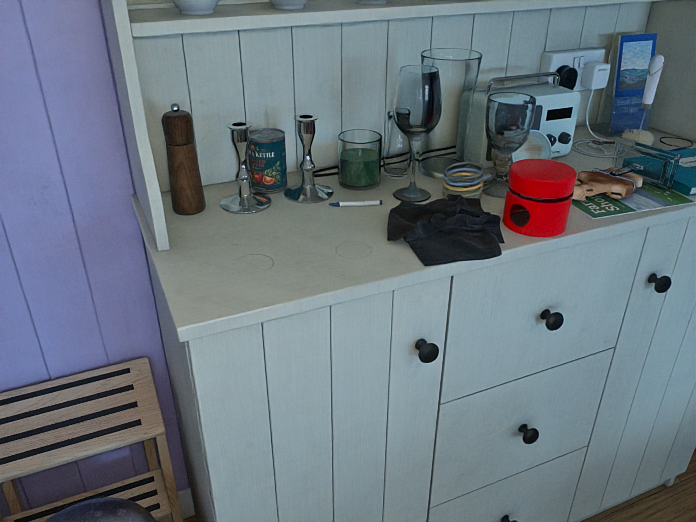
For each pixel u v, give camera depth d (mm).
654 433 1390
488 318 974
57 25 936
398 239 909
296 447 929
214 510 923
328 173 1165
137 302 1205
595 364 1161
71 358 1203
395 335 906
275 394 862
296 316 814
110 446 1123
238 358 806
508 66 1277
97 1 943
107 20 893
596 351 1142
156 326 1247
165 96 1023
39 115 983
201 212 1023
